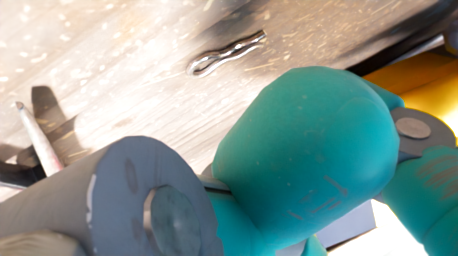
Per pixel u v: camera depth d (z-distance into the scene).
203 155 0.261
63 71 0.075
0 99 0.073
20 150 0.099
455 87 0.175
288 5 0.103
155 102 0.119
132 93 0.103
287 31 0.121
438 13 0.225
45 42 0.064
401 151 0.060
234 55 0.112
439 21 0.255
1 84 0.069
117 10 0.066
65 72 0.076
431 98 0.175
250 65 0.134
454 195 0.052
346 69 0.239
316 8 0.115
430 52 0.231
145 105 0.117
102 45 0.074
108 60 0.080
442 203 0.053
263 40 0.118
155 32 0.080
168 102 0.125
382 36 0.203
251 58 0.127
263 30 0.108
